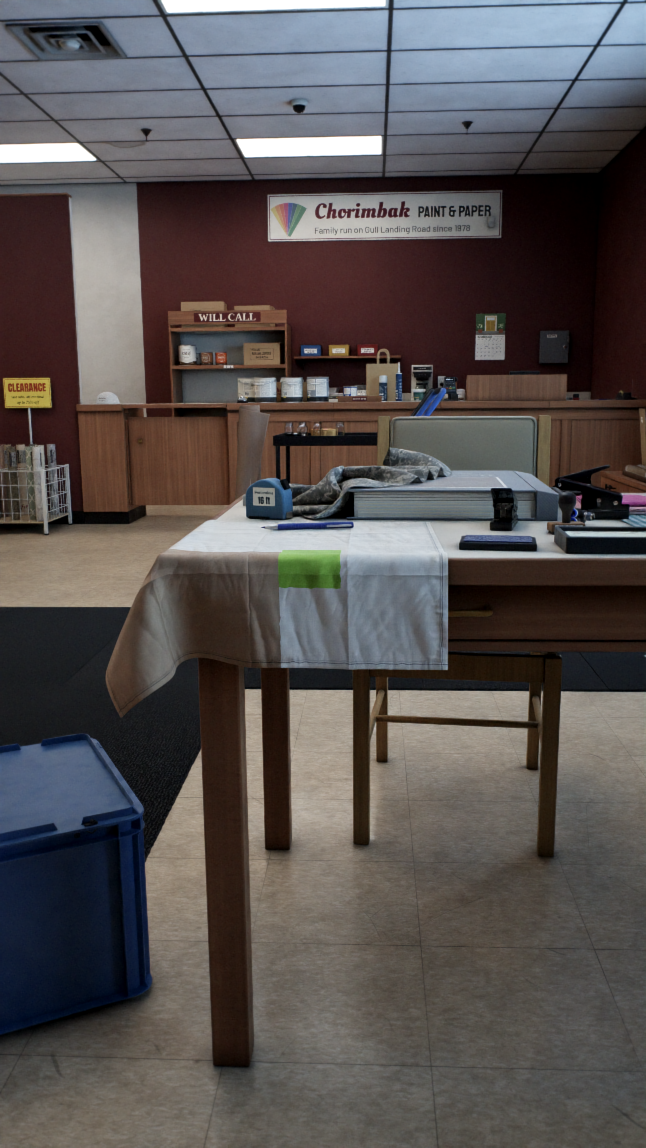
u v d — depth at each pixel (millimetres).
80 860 1438
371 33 5251
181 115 6748
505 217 8722
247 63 5706
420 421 2314
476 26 5159
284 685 1934
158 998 1513
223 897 1303
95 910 1463
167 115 6745
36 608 4323
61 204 6835
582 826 2105
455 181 8683
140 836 1507
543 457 2277
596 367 8762
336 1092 1305
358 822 2018
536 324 8894
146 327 9078
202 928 1713
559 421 6936
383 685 2426
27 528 7057
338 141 7484
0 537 6607
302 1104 1283
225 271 8940
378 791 2302
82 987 1475
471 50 5522
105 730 2724
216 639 1198
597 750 2555
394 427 2326
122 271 8987
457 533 1369
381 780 2368
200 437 7147
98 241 8944
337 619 1169
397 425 2322
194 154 7833
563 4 4871
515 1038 1412
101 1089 1314
